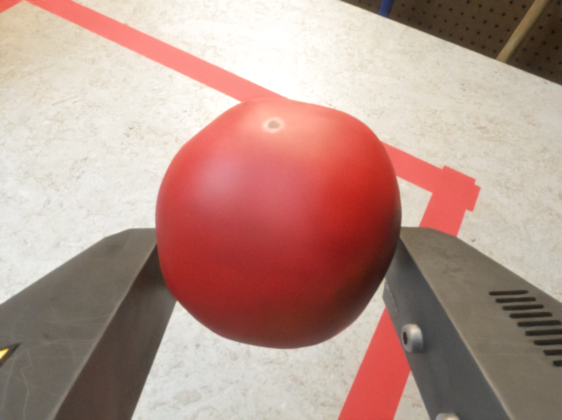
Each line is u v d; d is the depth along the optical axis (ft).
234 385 0.880
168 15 1.631
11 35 1.493
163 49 1.506
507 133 1.388
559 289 1.067
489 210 1.197
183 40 1.546
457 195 1.218
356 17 1.722
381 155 0.247
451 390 0.210
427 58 1.595
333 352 0.935
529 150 1.350
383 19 1.729
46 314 0.218
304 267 0.210
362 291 0.231
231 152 0.225
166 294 0.318
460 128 1.385
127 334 0.236
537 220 1.189
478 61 1.610
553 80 2.513
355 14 1.734
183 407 0.849
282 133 0.230
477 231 1.152
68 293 0.236
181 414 0.841
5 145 1.202
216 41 1.557
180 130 1.285
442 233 0.307
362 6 2.798
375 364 0.925
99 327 0.208
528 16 2.106
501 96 1.498
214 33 1.585
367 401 0.880
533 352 0.190
